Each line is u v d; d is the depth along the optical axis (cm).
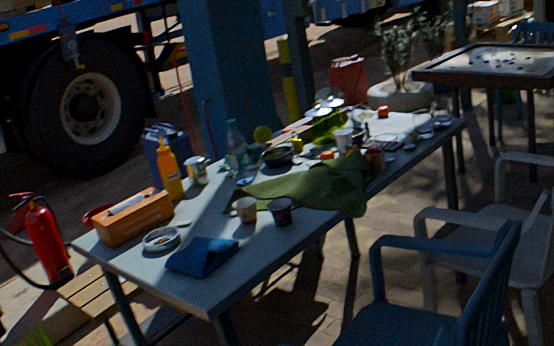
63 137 333.8
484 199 317.0
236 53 290.4
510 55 350.7
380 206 313.6
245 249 131.0
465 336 101.3
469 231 199.7
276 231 139.4
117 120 381.4
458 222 164.6
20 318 183.4
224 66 283.5
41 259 200.5
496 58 344.3
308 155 187.1
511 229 130.7
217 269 122.3
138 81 394.7
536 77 289.8
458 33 452.2
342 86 471.3
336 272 251.8
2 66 328.5
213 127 297.9
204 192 163.2
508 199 315.8
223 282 117.3
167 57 442.5
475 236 196.2
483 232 198.6
